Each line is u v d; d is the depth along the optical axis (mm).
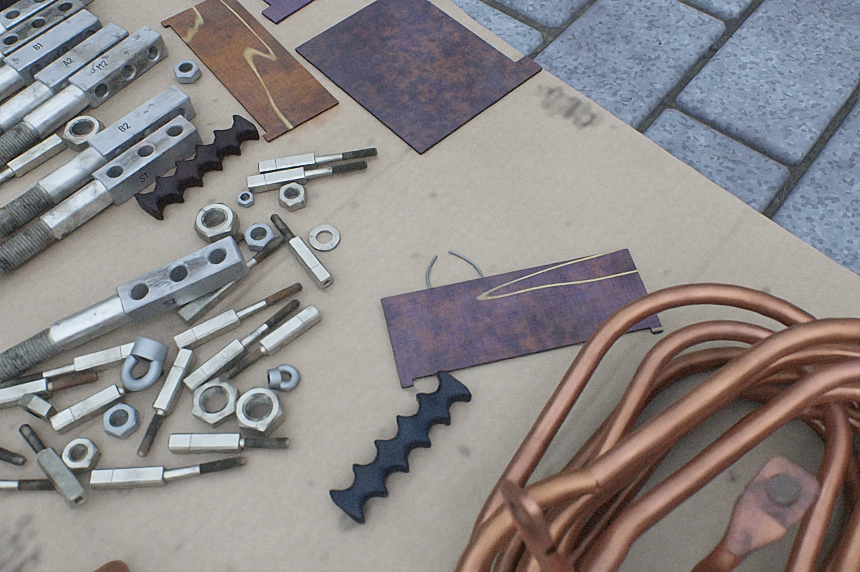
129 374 434
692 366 436
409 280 480
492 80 567
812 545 344
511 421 431
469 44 587
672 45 598
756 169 531
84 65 558
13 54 561
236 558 393
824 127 553
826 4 620
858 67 582
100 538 399
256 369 449
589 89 574
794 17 612
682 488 325
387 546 396
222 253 460
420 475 415
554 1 628
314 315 457
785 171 531
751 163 534
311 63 579
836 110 561
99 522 403
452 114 549
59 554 395
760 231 497
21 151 538
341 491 399
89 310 443
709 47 601
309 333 461
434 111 551
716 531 398
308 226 502
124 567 375
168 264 452
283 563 392
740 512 312
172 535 399
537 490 326
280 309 462
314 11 612
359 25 599
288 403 437
